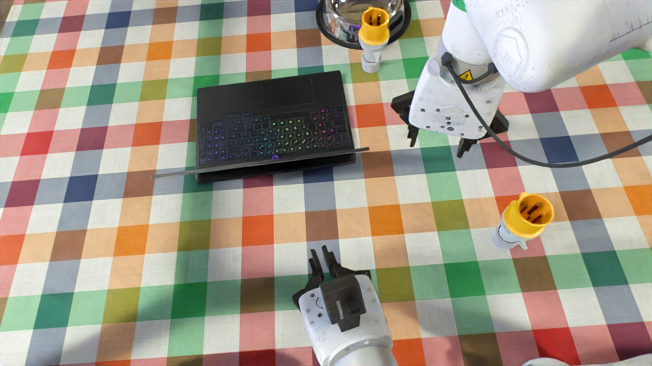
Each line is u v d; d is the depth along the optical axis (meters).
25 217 0.832
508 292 0.718
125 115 0.935
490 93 0.445
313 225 0.792
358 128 0.887
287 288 0.741
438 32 0.999
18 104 0.966
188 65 0.993
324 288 0.436
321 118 0.885
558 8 0.283
